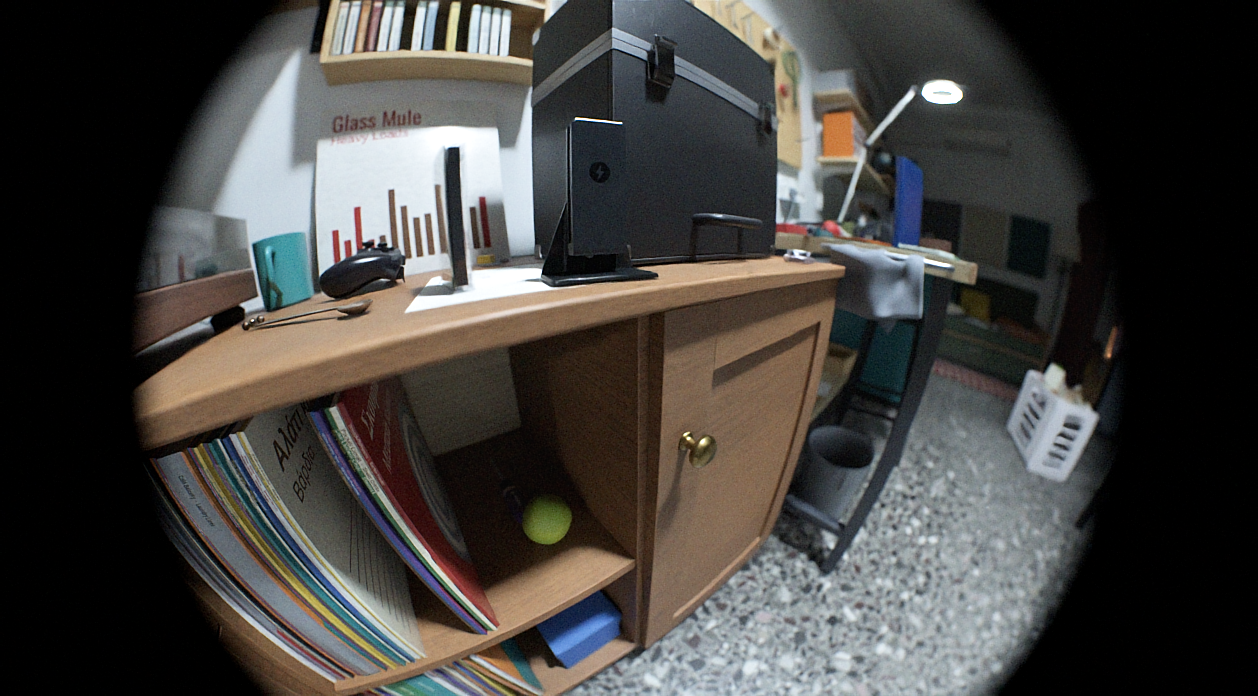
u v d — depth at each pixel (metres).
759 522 0.649
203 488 0.076
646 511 0.340
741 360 0.353
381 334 0.125
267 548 0.111
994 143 1.481
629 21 0.216
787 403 0.501
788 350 0.438
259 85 0.176
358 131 0.320
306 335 0.132
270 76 0.182
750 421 0.420
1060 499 0.545
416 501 0.232
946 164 2.110
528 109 0.495
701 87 0.300
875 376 1.571
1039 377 0.884
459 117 0.417
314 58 0.220
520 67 0.397
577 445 0.423
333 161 0.306
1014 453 0.927
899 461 1.081
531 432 0.608
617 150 0.210
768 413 0.455
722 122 0.339
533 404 0.544
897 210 0.527
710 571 0.554
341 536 0.186
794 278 0.348
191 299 0.112
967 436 1.162
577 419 0.400
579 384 0.369
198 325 0.221
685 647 0.581
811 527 0.893
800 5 0.894
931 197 2.395
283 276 0.247
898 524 0.813
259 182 0.246
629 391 0.288
